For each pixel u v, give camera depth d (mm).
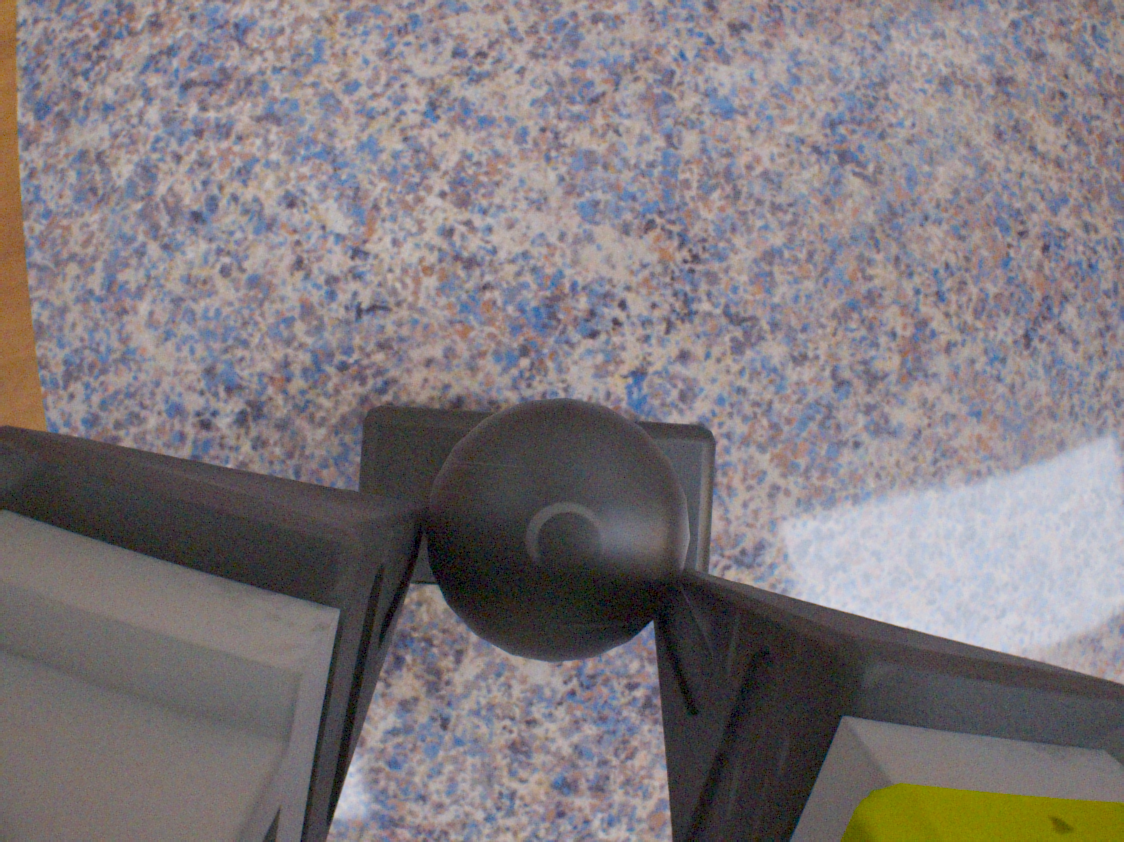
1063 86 150
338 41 135
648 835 135
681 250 140
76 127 130
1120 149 151
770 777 52
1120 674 146
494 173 137
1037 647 144
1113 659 146
